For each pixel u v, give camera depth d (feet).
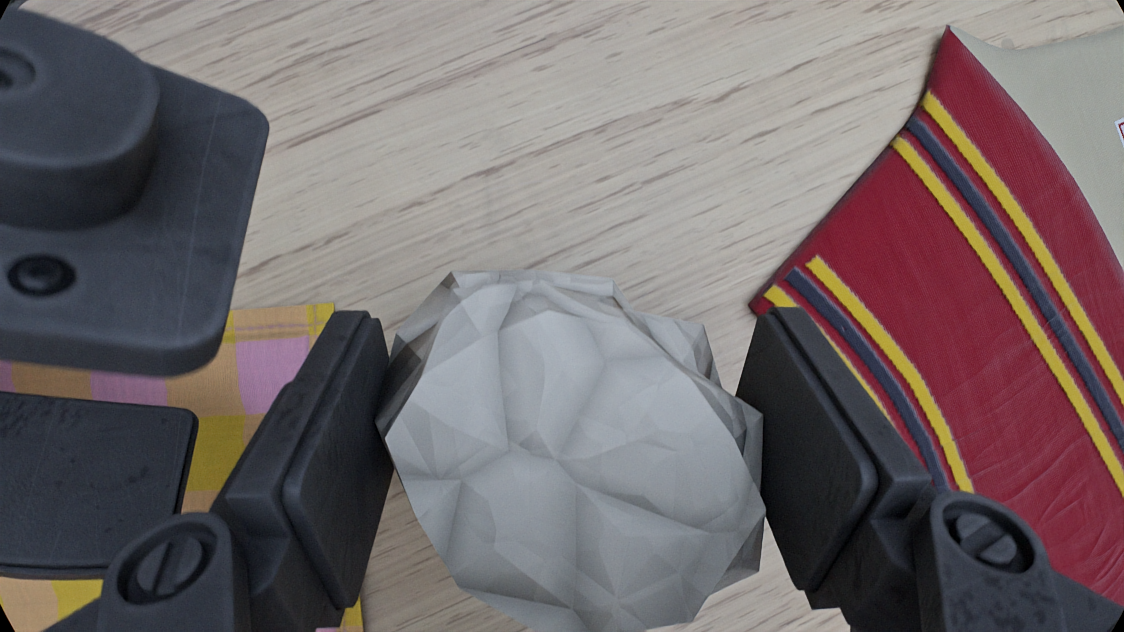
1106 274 0.501
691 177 0.485
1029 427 0.494
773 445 0.281
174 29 0.449
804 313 0.286
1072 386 0.499
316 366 0.241
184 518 0.181
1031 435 0.494
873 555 0.203
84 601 0.436
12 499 0.260
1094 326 0.500
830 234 0.485
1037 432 0.495
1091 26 0.521
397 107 0.464
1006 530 0.189
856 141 0.498
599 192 0.478
